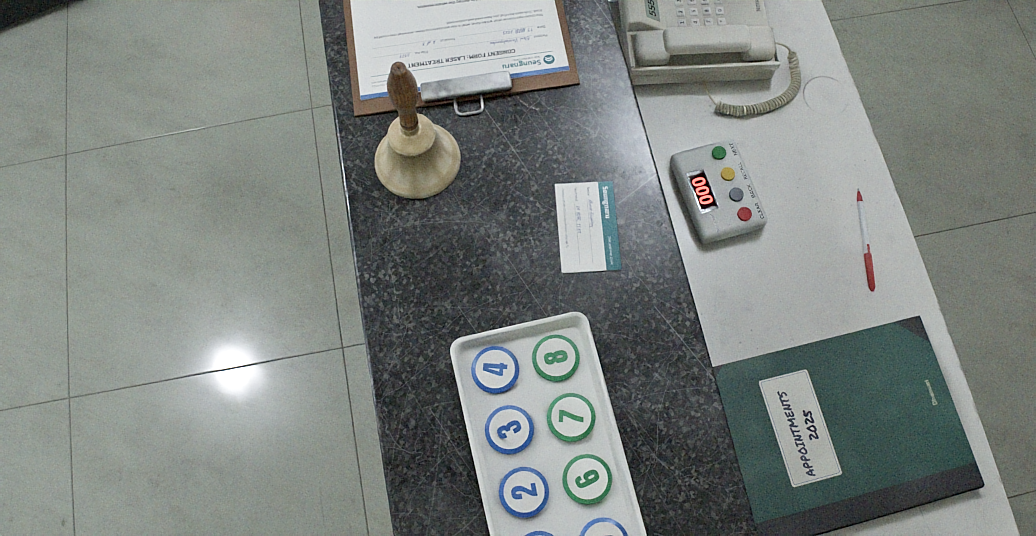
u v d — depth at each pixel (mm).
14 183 2057
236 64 2174
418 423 771
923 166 2068
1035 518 1771
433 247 831
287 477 1811
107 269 1978
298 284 1964
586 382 780
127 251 1993
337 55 908
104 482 1805
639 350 794
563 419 763
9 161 2079
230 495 1797
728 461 758
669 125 1242
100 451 1829
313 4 2238
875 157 1224
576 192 849
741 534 736
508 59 901
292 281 1967
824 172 1215
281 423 1852
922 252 1989
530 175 858
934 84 2151
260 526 1775
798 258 1169
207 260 1985
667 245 831
